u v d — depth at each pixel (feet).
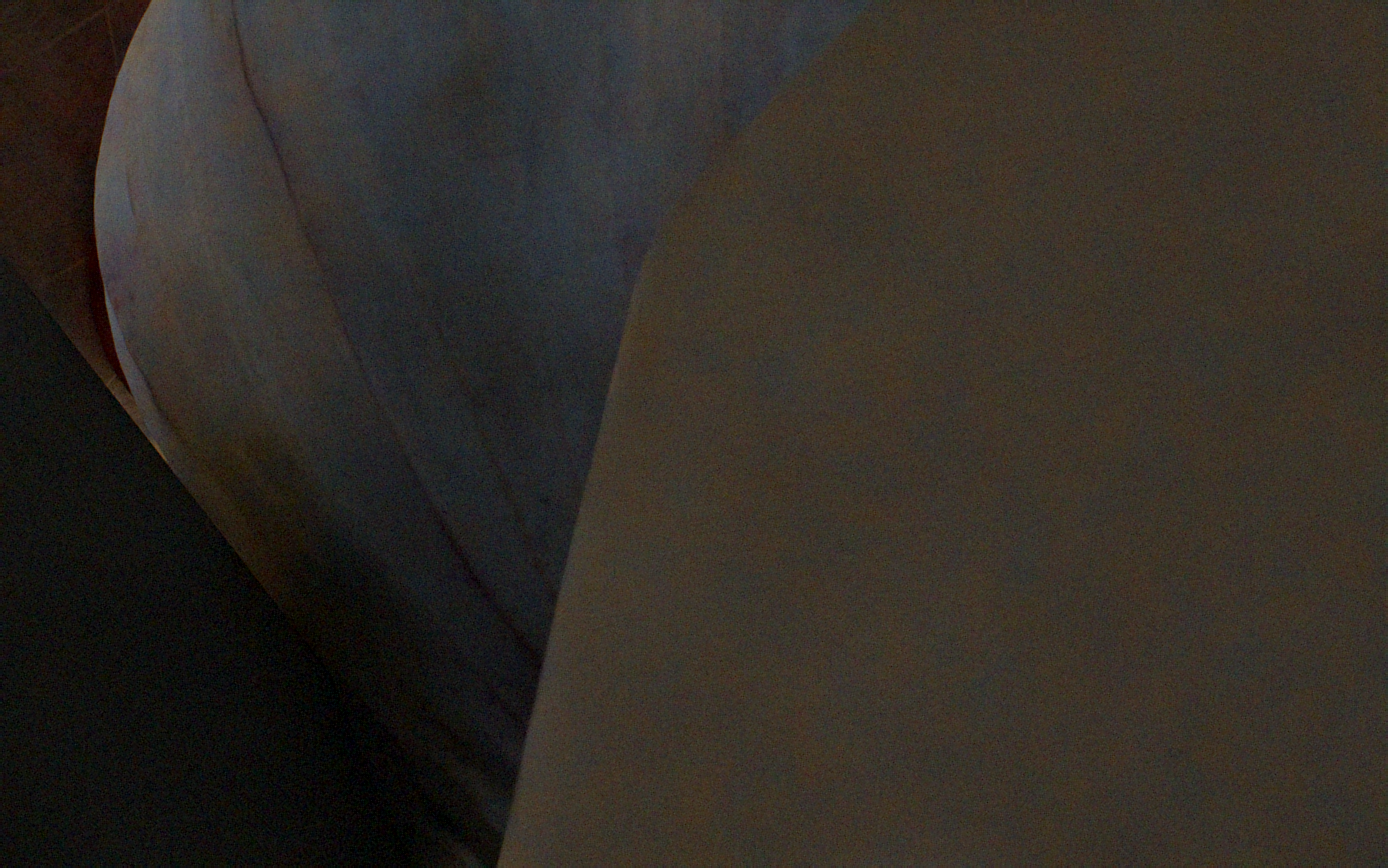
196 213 0.259
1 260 0.232
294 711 0.255
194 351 0.258
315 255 0.245
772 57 0.225
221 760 0.239
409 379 0.242
